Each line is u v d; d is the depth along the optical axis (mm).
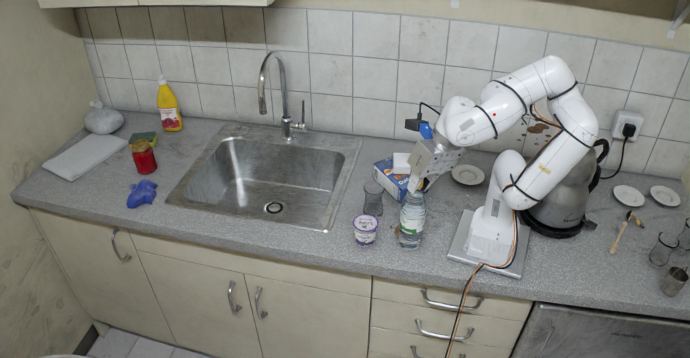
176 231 1327
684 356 1133
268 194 1706
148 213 1378
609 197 1386
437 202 1391
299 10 1453
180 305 1657
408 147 1622
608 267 1159
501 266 1053
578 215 1219
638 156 1441
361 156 1585
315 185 1716
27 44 1462
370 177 1493
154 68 1727
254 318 1576
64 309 1820
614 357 1203
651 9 1167
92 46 1733
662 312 1056
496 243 1139
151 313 1760
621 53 1261
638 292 1086
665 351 1139
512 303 1223
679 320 1079
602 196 1390
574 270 1159
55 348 1776
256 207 1651
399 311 1357
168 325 1787
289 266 1354
